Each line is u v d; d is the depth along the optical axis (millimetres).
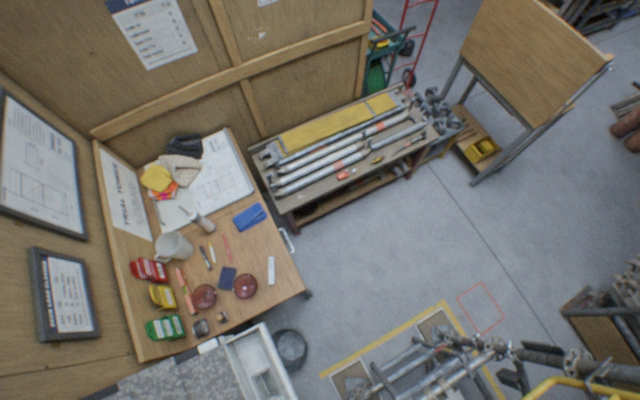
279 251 1215
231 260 1195
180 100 1166
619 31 3241
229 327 1097
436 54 2958
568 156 2443
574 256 2080
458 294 1997
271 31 1116
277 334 1773
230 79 1206
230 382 631
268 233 1247
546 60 1269
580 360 738
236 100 1348
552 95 1327
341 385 1753
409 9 3283
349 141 1721
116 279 891
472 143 2115
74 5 691
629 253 2072
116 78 951
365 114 1730
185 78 1105
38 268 587
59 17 693
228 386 625
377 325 1929
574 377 736
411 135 1798
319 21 1182
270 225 1262
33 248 597
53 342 549
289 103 1556
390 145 1769
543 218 2211
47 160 781
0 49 662
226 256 1209
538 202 2267
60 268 663
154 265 1072
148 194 1274
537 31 1237
